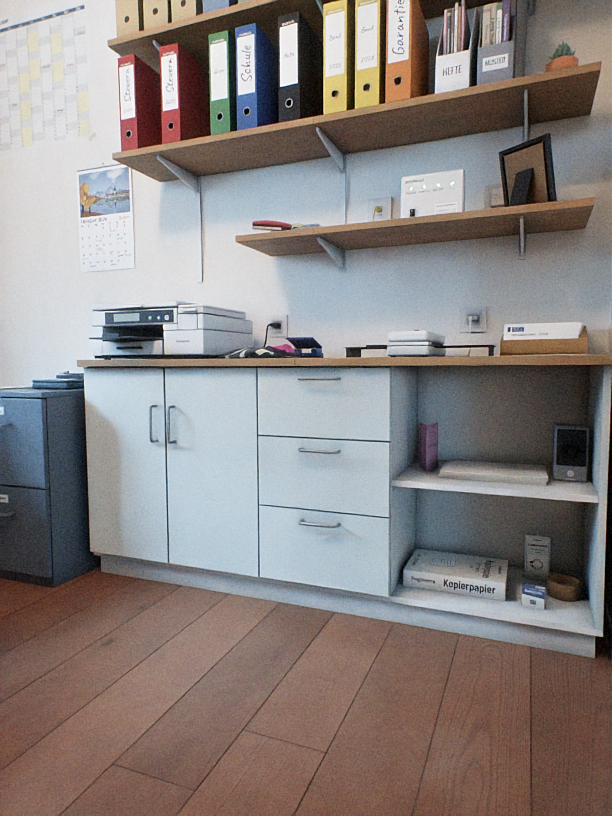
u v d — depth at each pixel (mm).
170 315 1890
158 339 1917
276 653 1522
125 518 2011
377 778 1069
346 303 2094
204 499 1878
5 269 2731
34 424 1926
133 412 1962
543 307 1842
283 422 1745
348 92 1754
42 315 2665
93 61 2441
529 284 1853
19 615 1768
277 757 1126
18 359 2745
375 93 1701
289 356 1901
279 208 2167
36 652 1541
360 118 1744
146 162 2115
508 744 1163
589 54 1742
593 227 1771
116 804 1013
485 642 1579
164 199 2360
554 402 1831
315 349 2036
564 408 1821
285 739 1178
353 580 1697
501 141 1853
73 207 2545
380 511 1648
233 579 1906
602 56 1730
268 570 1806
